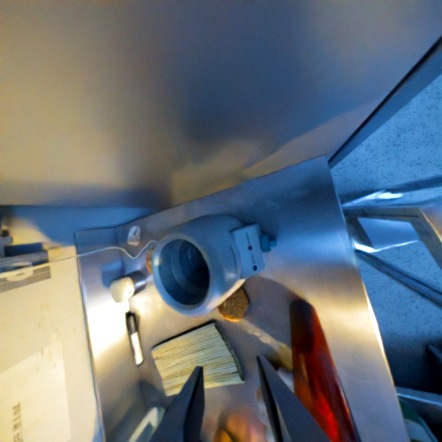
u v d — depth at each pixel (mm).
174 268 195
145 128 154
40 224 310
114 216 449
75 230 359
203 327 284
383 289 828
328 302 202
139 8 75
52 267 311
